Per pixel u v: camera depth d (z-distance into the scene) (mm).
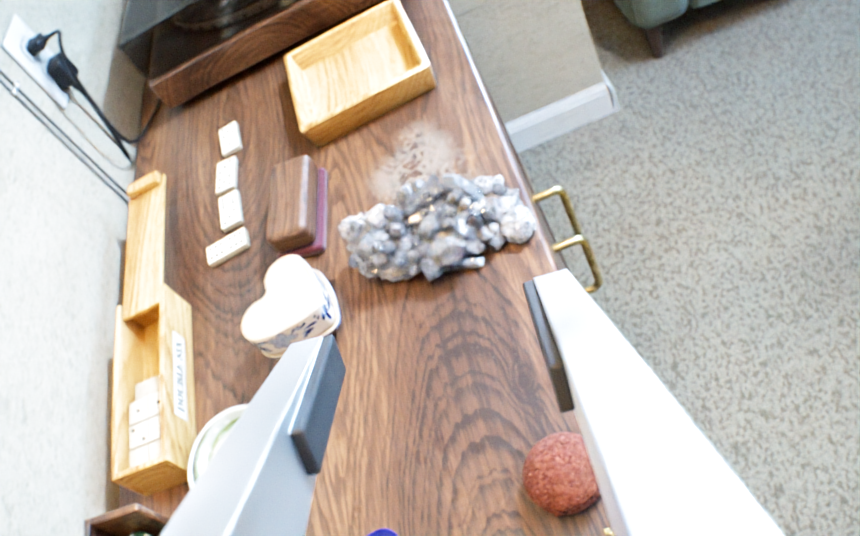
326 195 740
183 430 630
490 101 739
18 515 538
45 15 856
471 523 511
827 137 1470
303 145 803
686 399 1306
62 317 697
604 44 1866
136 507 535
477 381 571
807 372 1240
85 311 738
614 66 1811
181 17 917
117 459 609
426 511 529
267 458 86
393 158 737
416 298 635
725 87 1645
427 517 526
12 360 605
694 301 1402
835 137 1462
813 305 1299
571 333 95
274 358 638
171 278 772
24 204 701
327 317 619
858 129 1449
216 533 70
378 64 817
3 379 585
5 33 755
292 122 834
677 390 1322
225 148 844
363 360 621
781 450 1189
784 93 1572
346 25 840
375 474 560
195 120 918
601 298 1485
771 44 1660
